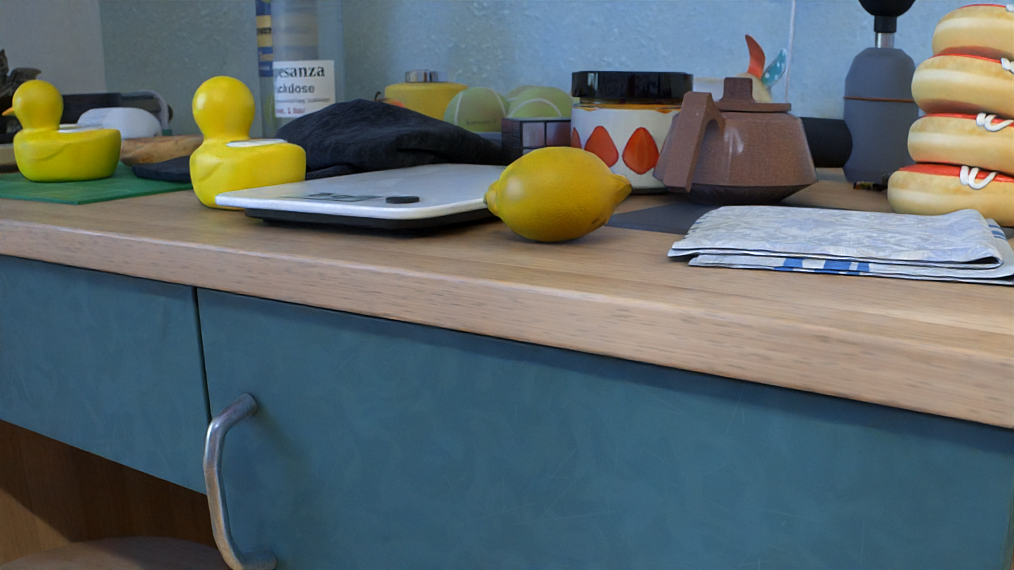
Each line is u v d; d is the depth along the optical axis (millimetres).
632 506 450
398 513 525
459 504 501
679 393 423
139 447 634
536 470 471
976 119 606
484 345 465
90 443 666
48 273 638
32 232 614
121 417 636
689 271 465
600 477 454
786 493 411
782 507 414
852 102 839
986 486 370
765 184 636
